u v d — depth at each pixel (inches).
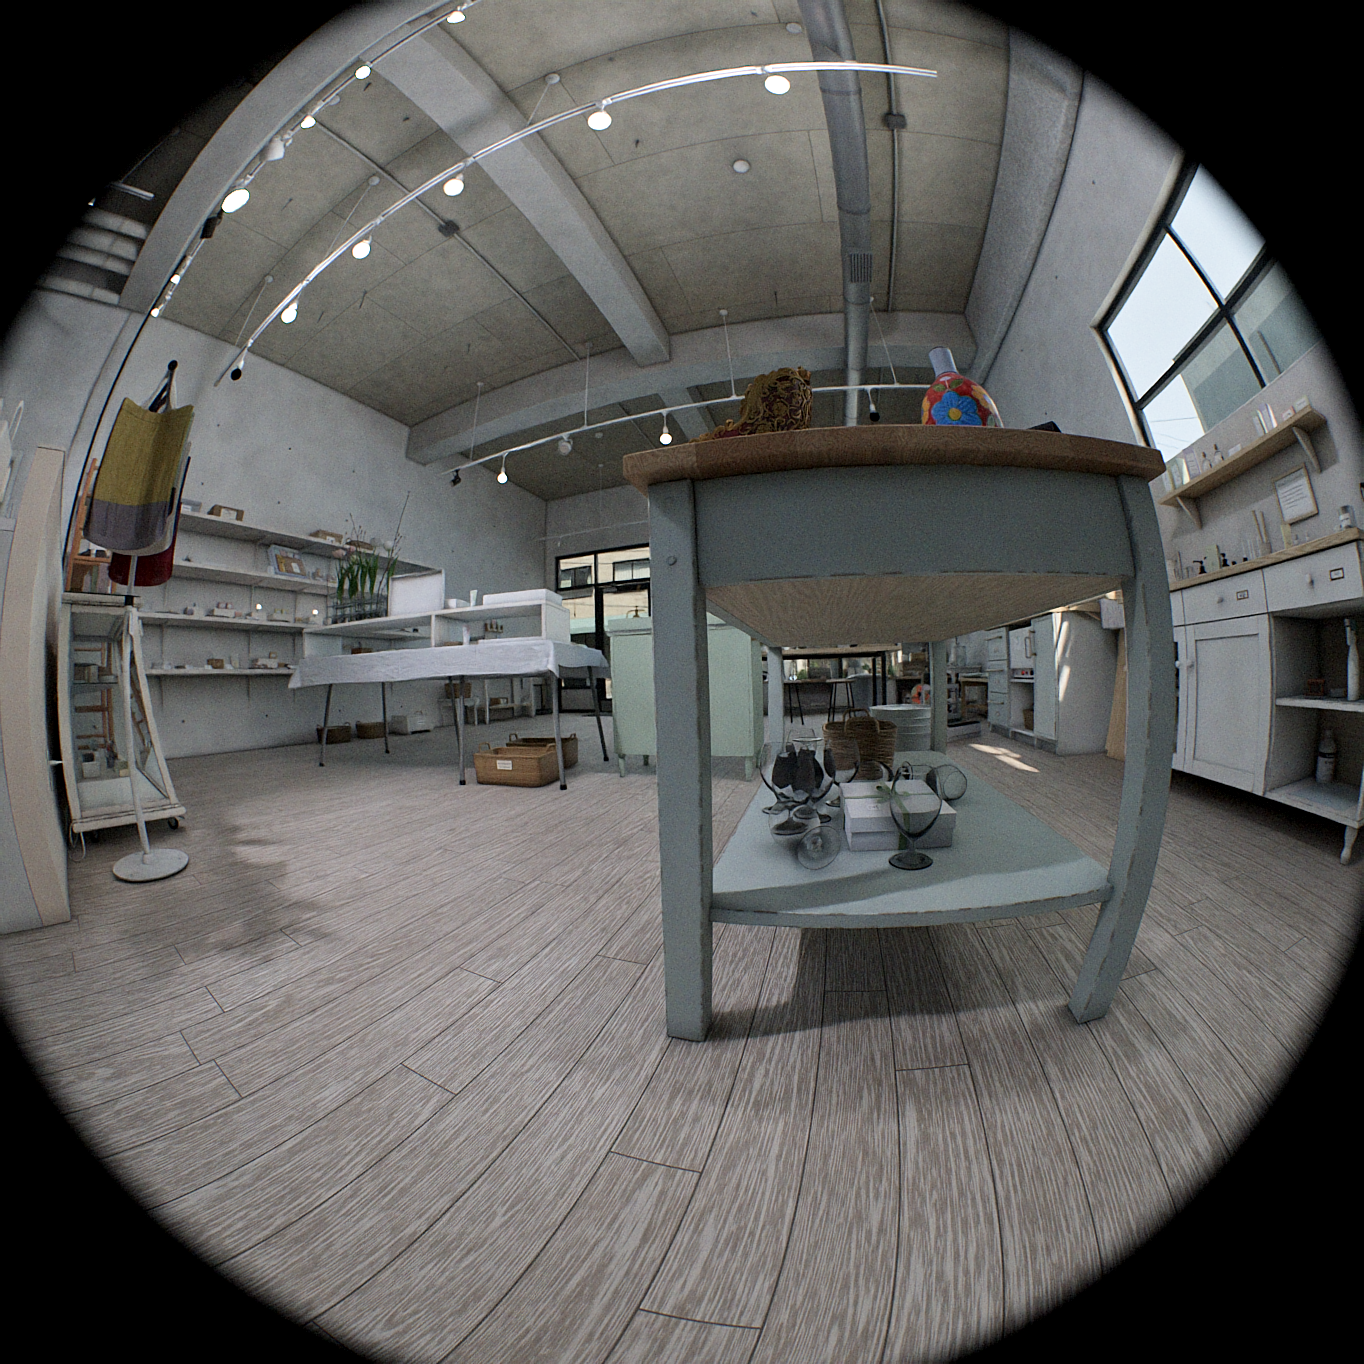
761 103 44.02
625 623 96.85
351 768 102.08
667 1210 9.48
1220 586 28.01
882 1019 20.47
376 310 105.50
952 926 28.95
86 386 31.51
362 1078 14.47
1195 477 34.33
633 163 66.30
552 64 30.34
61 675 22.04
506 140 35.60
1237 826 22.66
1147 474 12.73
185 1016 12.21
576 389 159.24
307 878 37.72
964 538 17.28
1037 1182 5.56
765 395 20.89
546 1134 13.59
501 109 38.56
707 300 126.28
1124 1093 7.14
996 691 118.78
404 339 125.79
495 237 87.82
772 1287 5.04
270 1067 12.34
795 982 25.96
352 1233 4.84
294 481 133.94
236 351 91.34
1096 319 48.32
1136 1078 7.44
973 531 17.12
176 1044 9.61
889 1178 9.29
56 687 32.06
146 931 17.65
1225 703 28.43
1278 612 17.39
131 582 27.87
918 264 92.79
